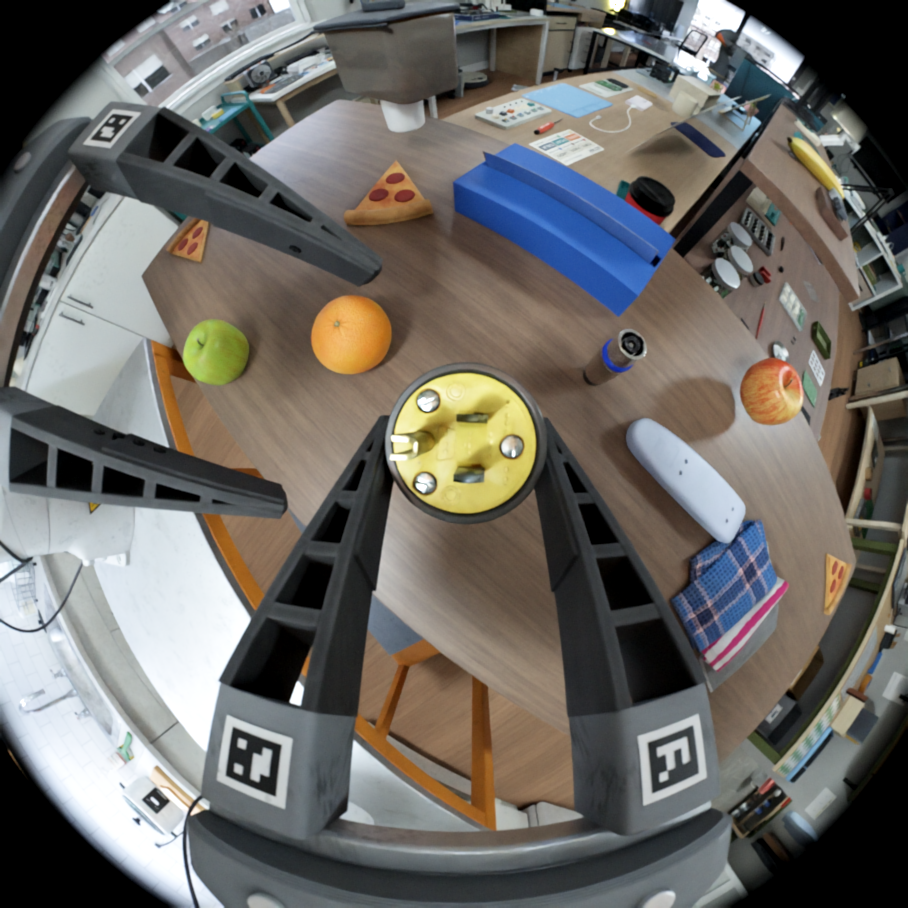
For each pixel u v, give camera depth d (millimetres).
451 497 78
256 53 443
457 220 311
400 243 313
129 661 515
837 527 250
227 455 1283
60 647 388
